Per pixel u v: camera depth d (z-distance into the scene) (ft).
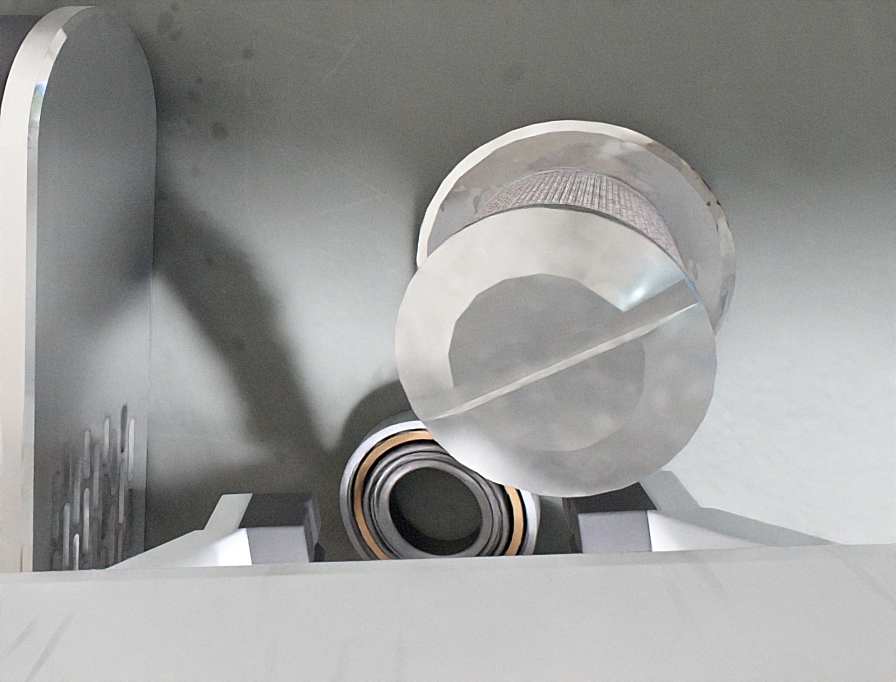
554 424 0.309
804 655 0.233
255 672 0.265
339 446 0.551
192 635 0.290
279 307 0.557
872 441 0.439
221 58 0.554
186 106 0.567
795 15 0.432
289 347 0.557
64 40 0.466
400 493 0.539
